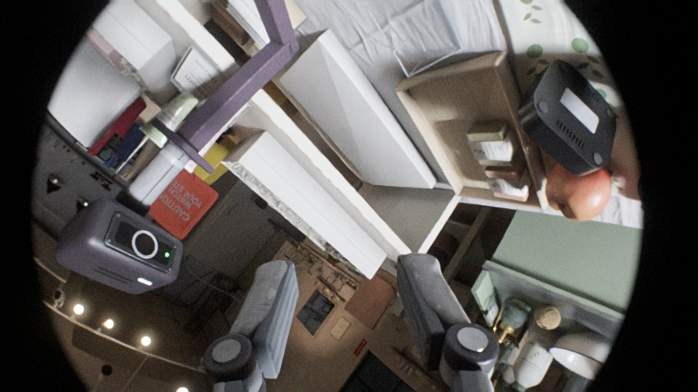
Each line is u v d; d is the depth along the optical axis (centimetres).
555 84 22.5
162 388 293.6
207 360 5.7
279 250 590.9
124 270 20.1
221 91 27.6
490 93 32.7
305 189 46.1
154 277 21.7
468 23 27.7
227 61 32.2
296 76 55.1
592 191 26.8
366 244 55.0
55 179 377.3
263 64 28.4
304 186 46.0
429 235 54.3
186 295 632.4
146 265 20.7
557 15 20.4
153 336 444.6
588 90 22.9
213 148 110.4
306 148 39.0
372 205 75.6
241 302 597.1
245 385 5.4
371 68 44.0
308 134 280.1
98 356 303.4
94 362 241.7
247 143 46.5
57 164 416.5
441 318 6.6
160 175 25.3
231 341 6.2
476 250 192.8
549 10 20.6
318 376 393.7
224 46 126.2
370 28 37.1
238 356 5.8
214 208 591.1
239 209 626.7
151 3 28.0
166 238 23.4
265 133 41.3
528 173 39.0
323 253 473.2
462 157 46.5
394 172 62.2
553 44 23.1
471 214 201.2
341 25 40.0
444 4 27.6
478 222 169.3
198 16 52.9
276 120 36.3
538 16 21.9
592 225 56.7
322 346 422.4
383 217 68.5
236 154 46.8
